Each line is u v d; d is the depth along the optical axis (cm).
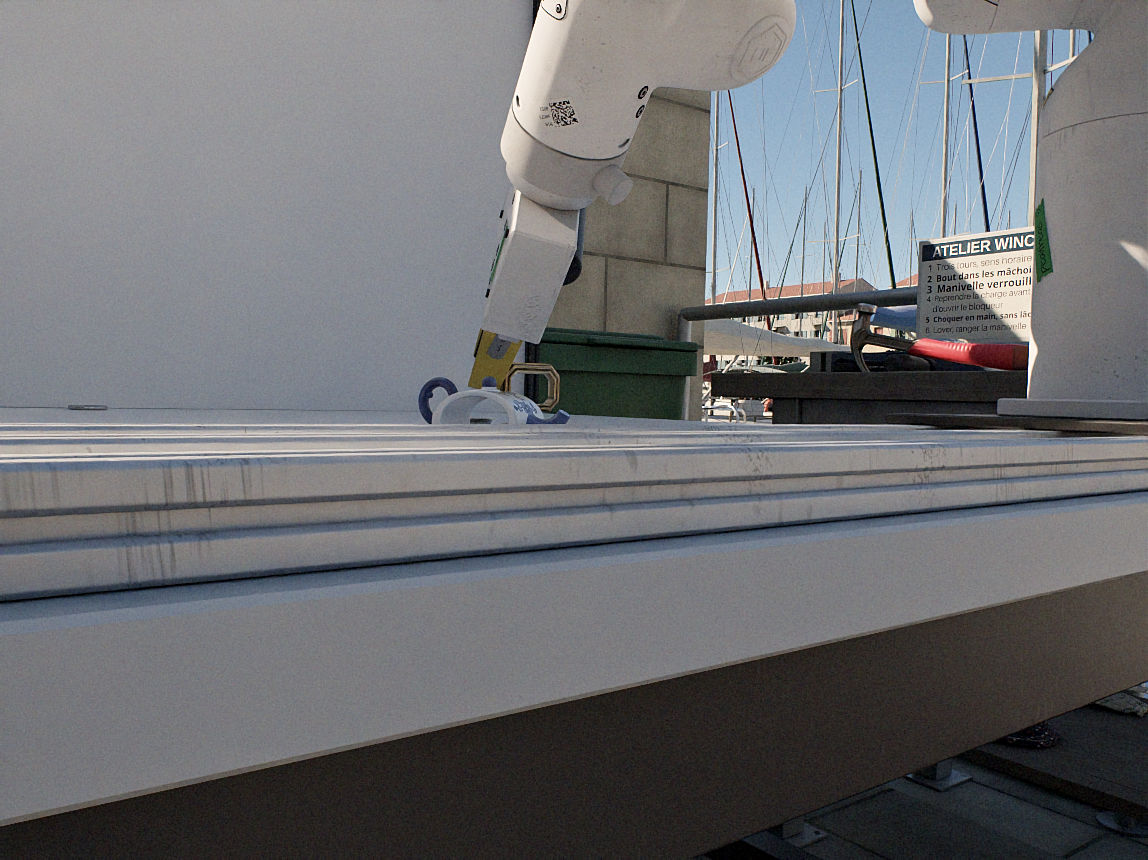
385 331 152.0
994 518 27.4
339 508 16.7
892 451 26.1
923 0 53.1
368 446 23.7
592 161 54.3
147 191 129.5
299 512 16.3
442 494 17.7
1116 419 46.6
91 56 124.5
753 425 42.8
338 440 23.2
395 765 17.0
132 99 127.8
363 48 147.5
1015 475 30.9
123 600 13.8
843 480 25.4
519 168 55.7
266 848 15.6
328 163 144.9
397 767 17.0
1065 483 32.3
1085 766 135.0
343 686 15.2
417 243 154.7
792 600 21.9
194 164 133.0
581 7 47.8
